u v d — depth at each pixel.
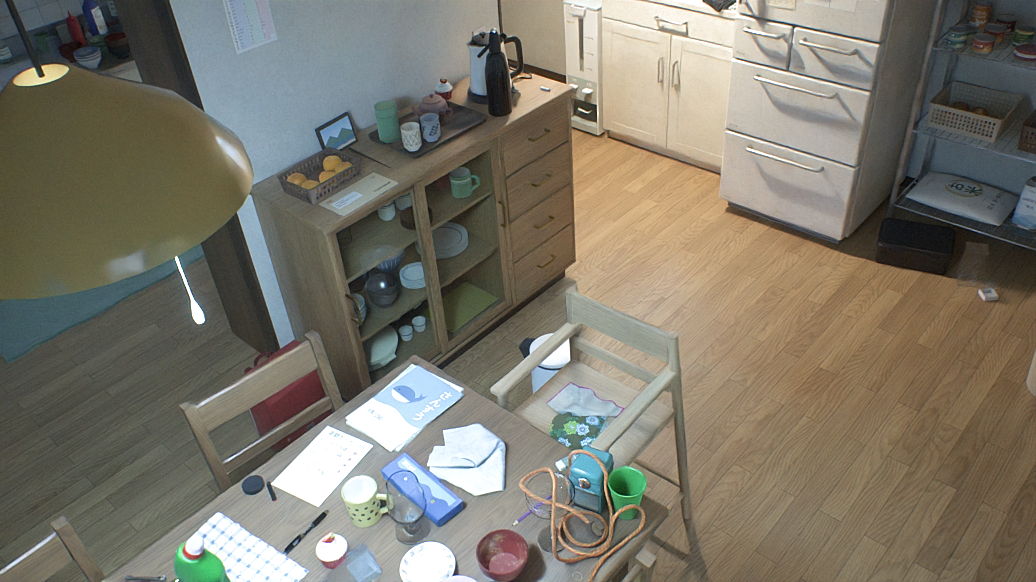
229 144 1.092
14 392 3.422
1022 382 3.079
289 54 2.727
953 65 3.685
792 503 2.735
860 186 3.630
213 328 3.658
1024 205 3.475
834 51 3.262
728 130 3.840
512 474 2.014
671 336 2.211
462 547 1.863
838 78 3.353
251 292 3.036
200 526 1.958
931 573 2.505
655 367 3.275
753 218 4.029
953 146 3.894
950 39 3.331
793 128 3.601
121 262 0.948
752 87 3.637
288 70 2.747
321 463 2.082
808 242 3.846
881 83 3.339
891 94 3.480
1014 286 3.504
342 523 1.936
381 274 3.088
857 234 3.868
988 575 2.487
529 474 1.822
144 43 2.752
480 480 1.989
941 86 3.797
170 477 3.008
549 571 1.800
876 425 2.968
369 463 2.072
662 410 2.387
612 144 4.695
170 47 2.481
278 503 1.995
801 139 3.601
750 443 2.944
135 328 3.696
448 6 3.158
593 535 1.863
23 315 3.815
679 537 2.664
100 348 3.605
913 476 2.785
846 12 3.200
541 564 1.815
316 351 2.280
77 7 4.253
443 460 2.043
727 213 4.078
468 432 2.125
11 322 3.781
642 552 1.669
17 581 1.783
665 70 4.222
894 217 3.954
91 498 2.957
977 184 3.753
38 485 3.022
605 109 4.623
